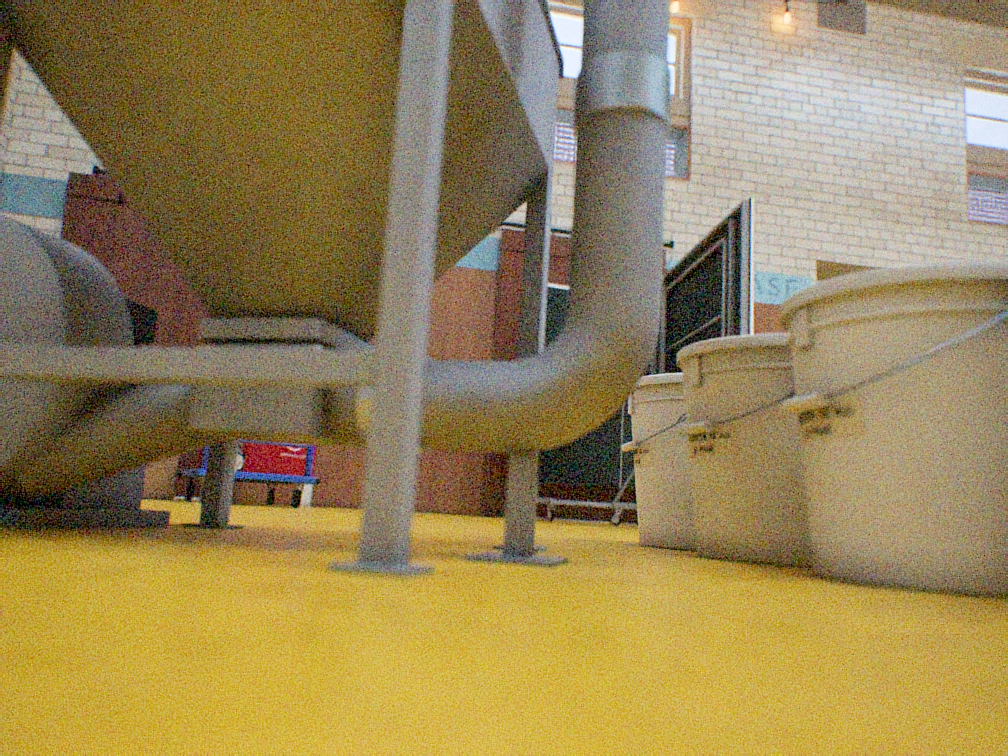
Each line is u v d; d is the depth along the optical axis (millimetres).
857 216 6693
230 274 942
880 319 886
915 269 860
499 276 5907
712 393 1272
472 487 5656
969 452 835
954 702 284
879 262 6667
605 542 1718
